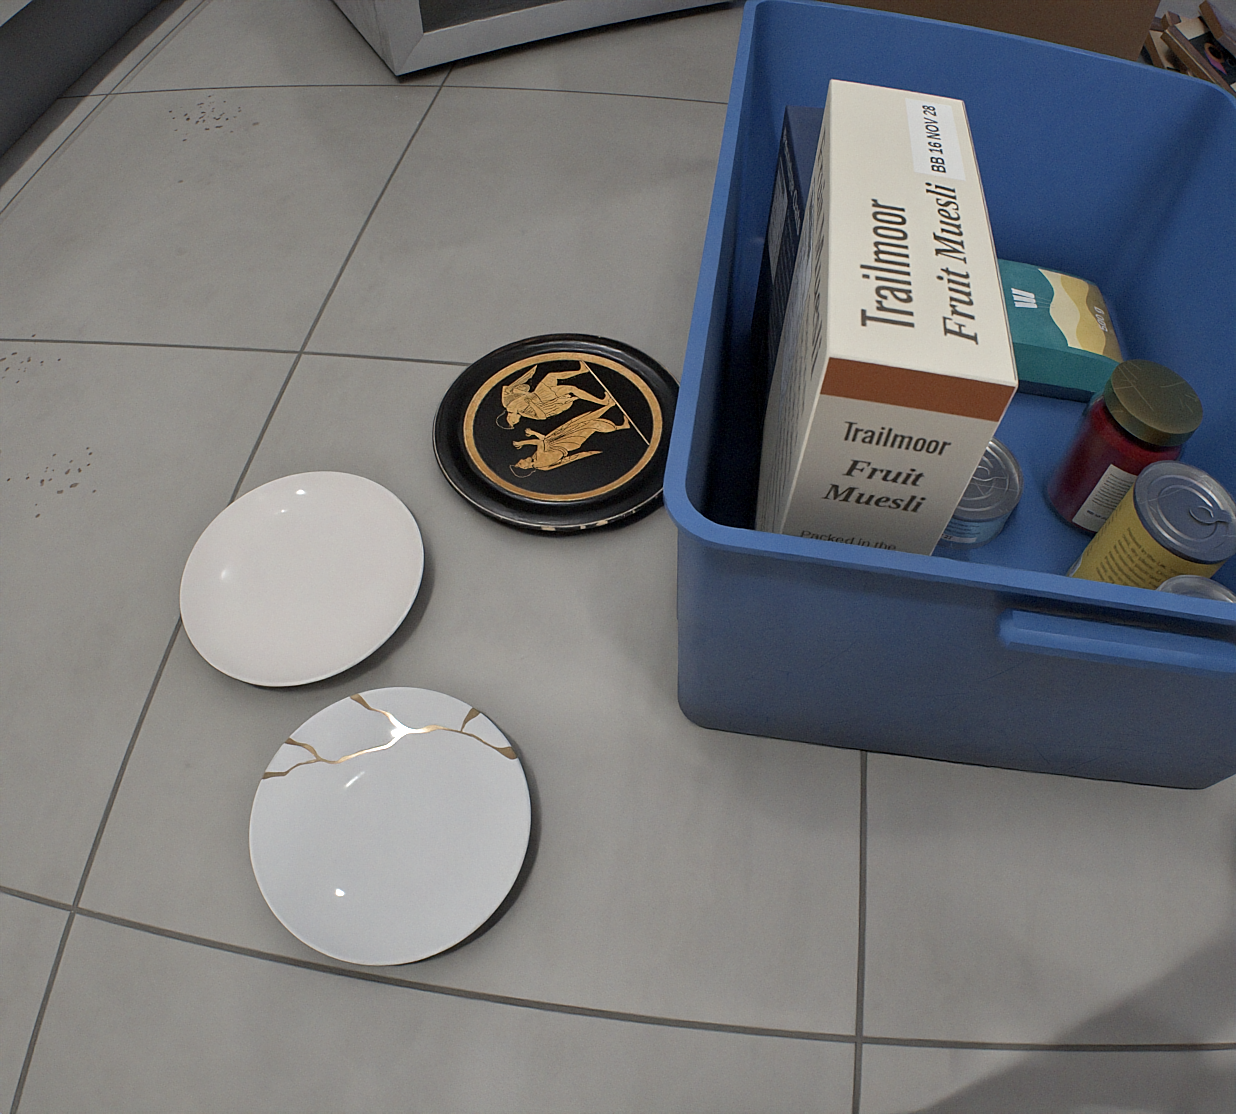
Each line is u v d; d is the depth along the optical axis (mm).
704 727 522
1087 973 444
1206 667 325
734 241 578
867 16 588
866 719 468
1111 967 445
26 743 502
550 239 767
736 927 460
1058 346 633
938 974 446
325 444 635
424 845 475
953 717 449
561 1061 421
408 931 443
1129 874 473
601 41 989
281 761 485
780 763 511
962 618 357
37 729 507
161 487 612
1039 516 607
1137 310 691
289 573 565
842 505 340
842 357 277
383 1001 434
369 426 644
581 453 613
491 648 548
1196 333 594
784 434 403
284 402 657
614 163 837
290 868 459
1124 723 424
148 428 643
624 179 821
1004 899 467
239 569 566
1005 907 465
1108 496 556
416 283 733
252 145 862
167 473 619
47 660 534
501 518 580
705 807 496
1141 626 339
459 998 437
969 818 493
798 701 460
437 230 774
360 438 638
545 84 926
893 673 413
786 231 526
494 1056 421
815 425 305
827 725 484
